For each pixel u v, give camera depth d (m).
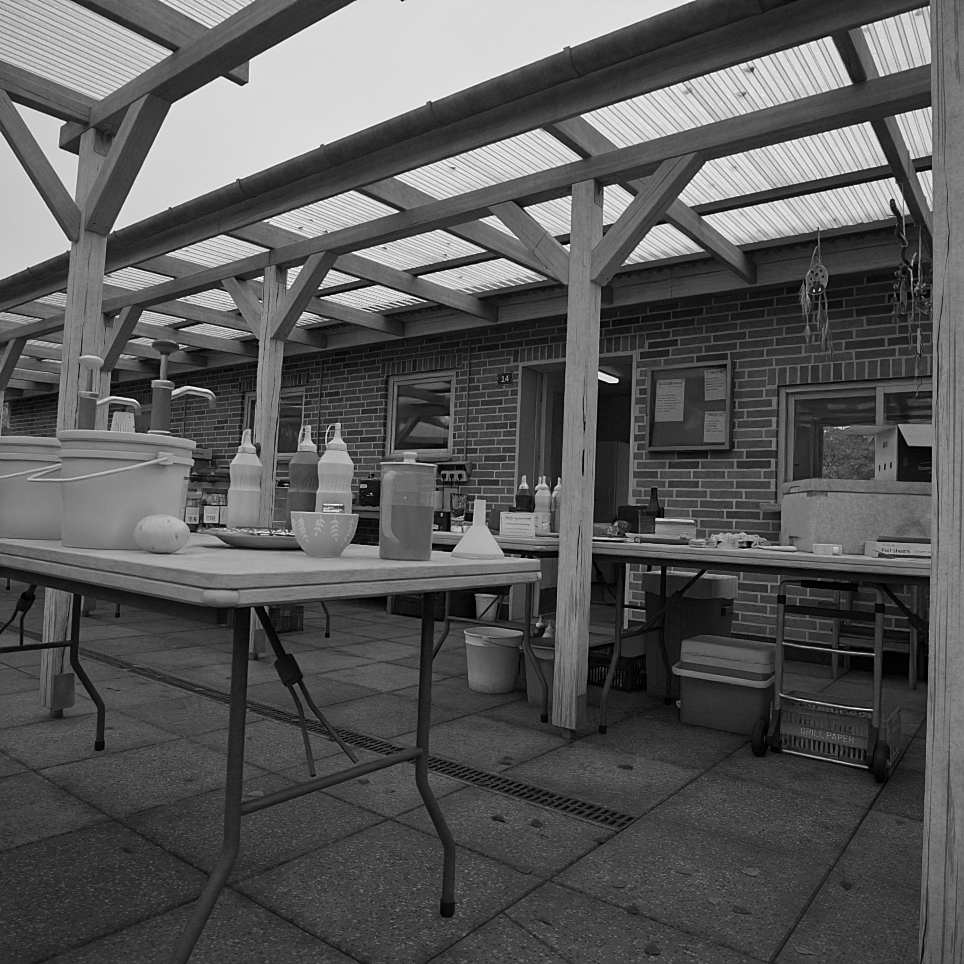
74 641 2.342
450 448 6.499
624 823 2.027
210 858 1.705
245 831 1.860
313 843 1.813
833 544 2.604
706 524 5.022
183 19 2.446
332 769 2.344
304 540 1.268
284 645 4.433
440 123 2.805
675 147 2.645
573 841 1.891
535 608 6.158
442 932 1.446
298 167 3.253
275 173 3.339
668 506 5.195
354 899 1.556
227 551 1.320
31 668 3.503
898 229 2.897
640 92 2.387
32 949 1.311
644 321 5.397
